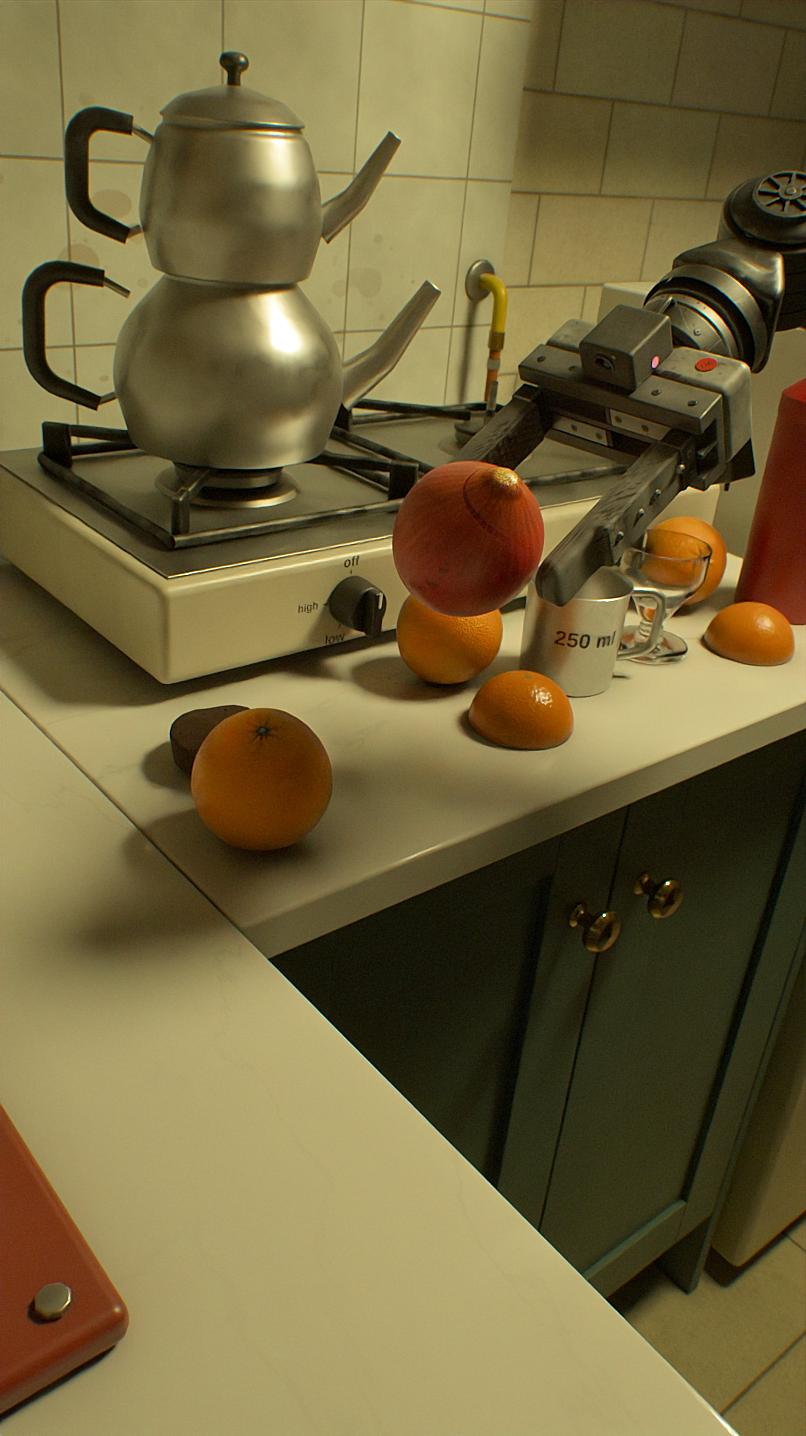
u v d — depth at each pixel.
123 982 0.524
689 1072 1.144
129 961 0.536
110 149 0.968
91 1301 0.369
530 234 1.309
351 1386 0.368
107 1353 0.371
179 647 0.743
